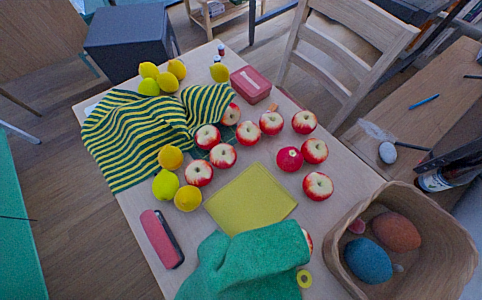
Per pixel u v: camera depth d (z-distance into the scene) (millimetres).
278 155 502
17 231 939
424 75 819
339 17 627
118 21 1250
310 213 483
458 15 1422
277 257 377
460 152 443
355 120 1519
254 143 530
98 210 1206
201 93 570
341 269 335
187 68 726
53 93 1655
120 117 532
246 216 456
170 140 566
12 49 1129
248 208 471
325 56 1869
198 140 509
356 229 438
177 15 2198
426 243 428
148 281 1035
